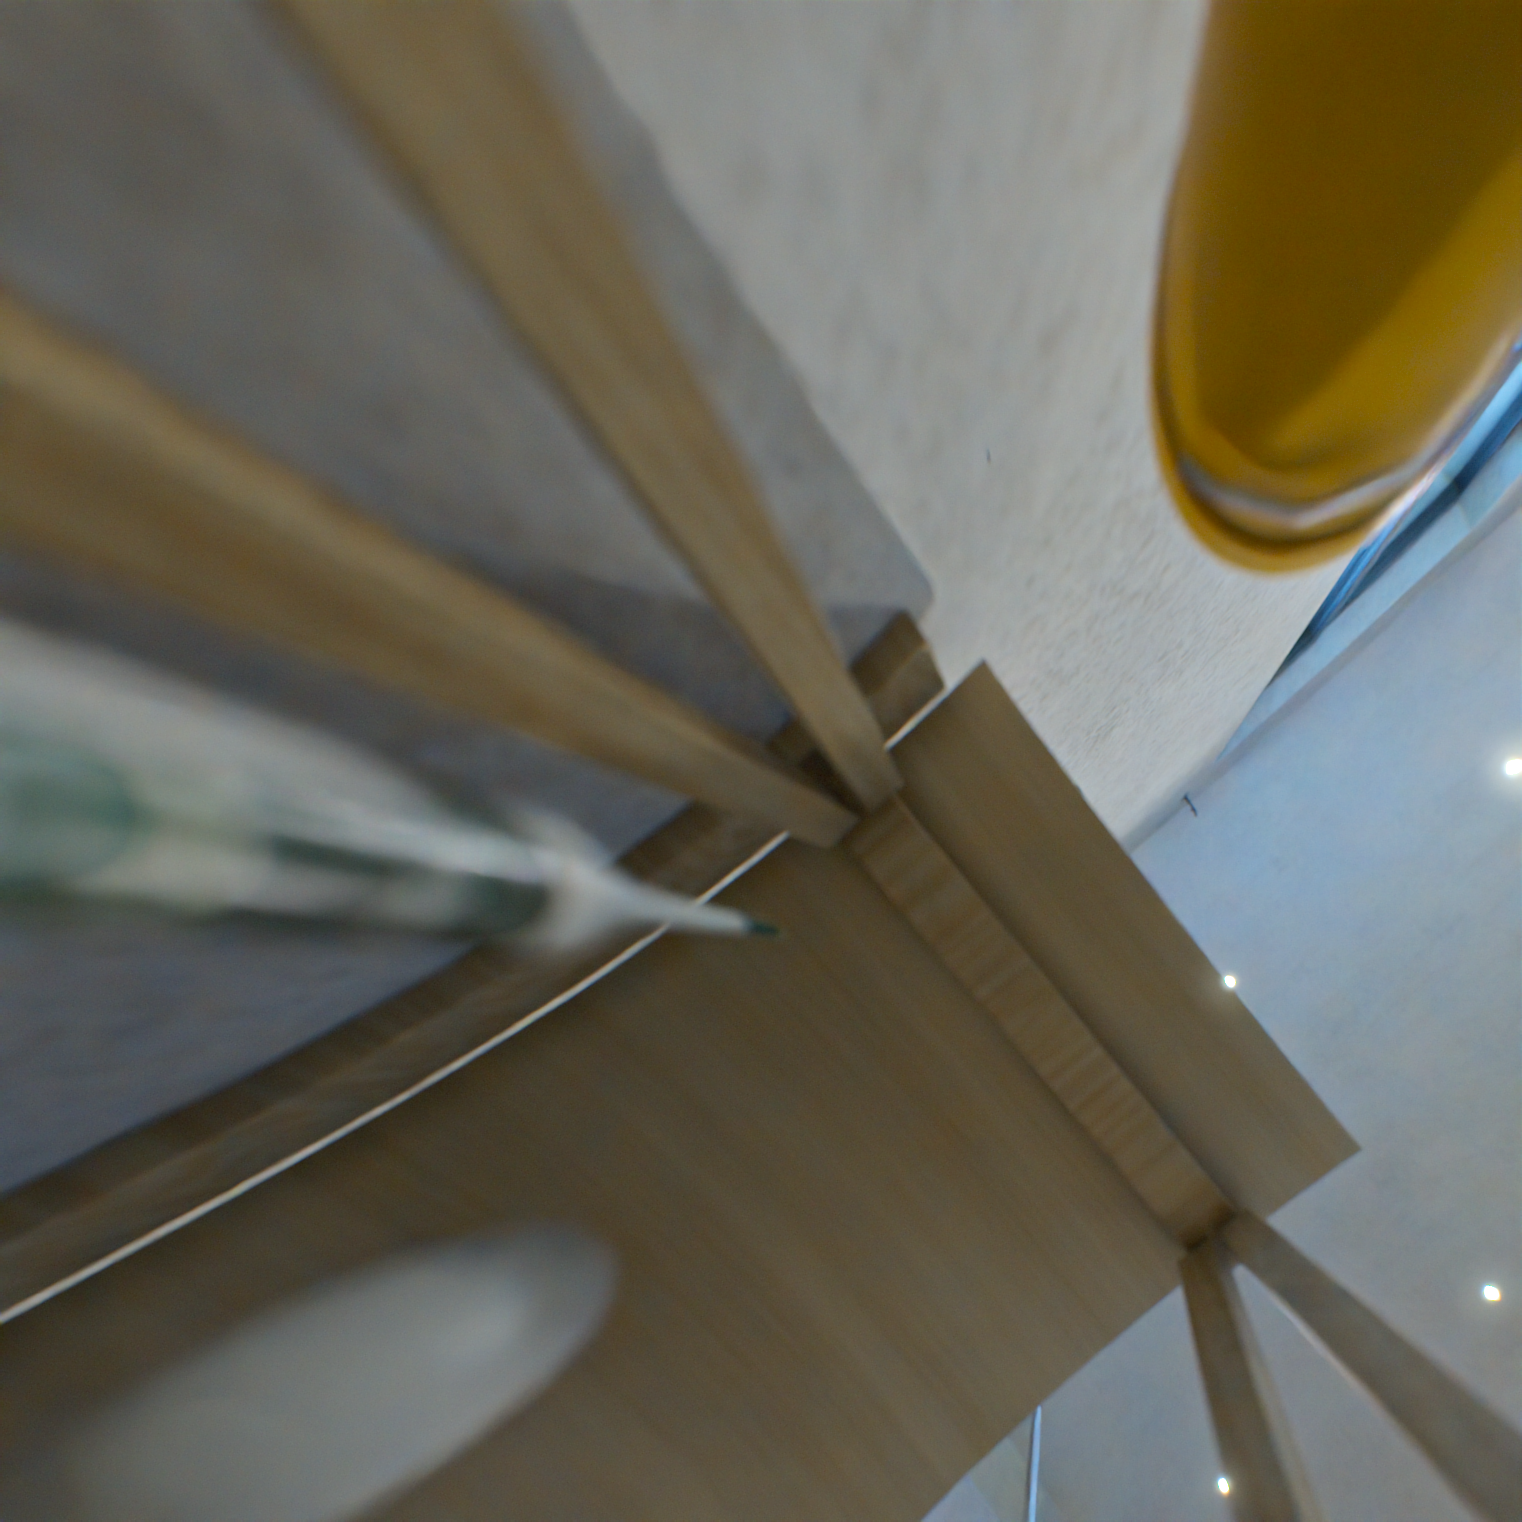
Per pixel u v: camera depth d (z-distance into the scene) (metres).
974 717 0.385
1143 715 0.795
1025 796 0.391
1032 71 0.239
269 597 0.151
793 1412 0.445
